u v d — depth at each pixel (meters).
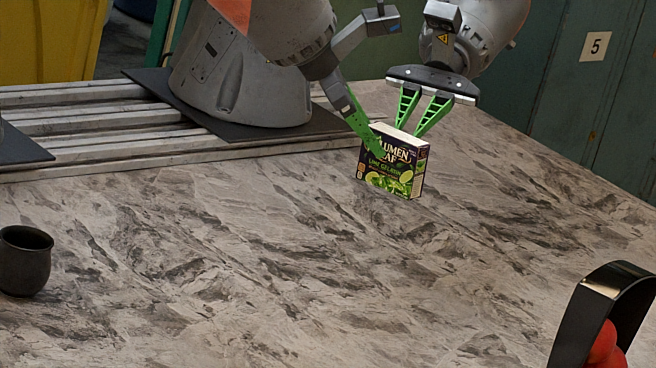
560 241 2.840
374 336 2.355
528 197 2.990
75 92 2.800
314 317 2.363
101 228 2.453
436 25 2.257
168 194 2.621
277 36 2.073
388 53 4.620
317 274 2.492
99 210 2.506
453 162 3.057
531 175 3.095
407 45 4.657
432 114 2.253
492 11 2.338
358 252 2.599
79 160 2.588
